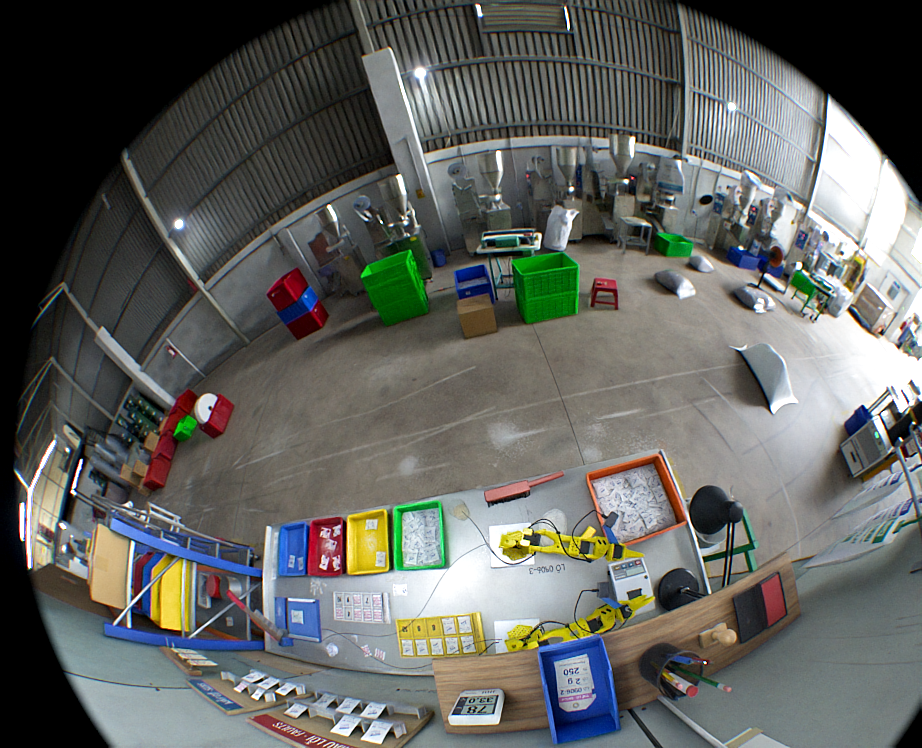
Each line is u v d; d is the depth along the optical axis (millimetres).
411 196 2875
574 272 2260
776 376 1764
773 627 320
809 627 241
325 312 3664
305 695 426
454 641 826
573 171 2574
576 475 1056
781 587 345
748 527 772
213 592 824
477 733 342
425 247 3163
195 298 2713
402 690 598
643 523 913
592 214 3344
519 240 2419
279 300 2788
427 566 924
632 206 2935
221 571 965
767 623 322
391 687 619
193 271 2252
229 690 283
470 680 397
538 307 2573
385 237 2910
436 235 3600
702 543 1013
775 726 101
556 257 2425
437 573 956
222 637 779
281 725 239
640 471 1006
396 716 397
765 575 378
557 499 1024
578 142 2347
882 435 850
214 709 181
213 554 1481
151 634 270
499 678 394
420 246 2965
